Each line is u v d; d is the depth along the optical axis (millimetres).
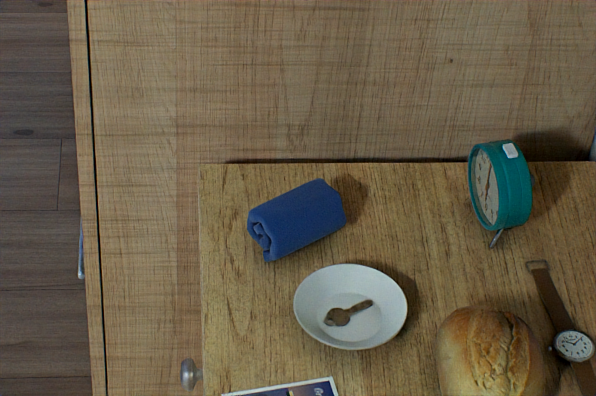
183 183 1748
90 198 1758
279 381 1441
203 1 1573
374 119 1699
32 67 3077
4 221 2771
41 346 2570
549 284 1542
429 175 1650
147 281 1857
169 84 1647
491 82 1673
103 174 1731
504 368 1370
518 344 1385
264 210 1523
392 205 1615
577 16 1617
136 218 1782
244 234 1574
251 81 1651
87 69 1627
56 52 3114
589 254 1578
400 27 1613
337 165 1654
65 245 2736
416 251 1569
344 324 1482
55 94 3023
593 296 1537
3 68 3071
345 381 1445
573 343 1479
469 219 1605
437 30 1619
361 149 1729
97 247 1813
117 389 1995
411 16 1604
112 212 1773
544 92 1688
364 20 1603
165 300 1883
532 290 1539
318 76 1652
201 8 1579
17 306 2629
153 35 1600
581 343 1481
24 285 2664
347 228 1587
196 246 1821
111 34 1595
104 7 1571
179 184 1749
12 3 3220
